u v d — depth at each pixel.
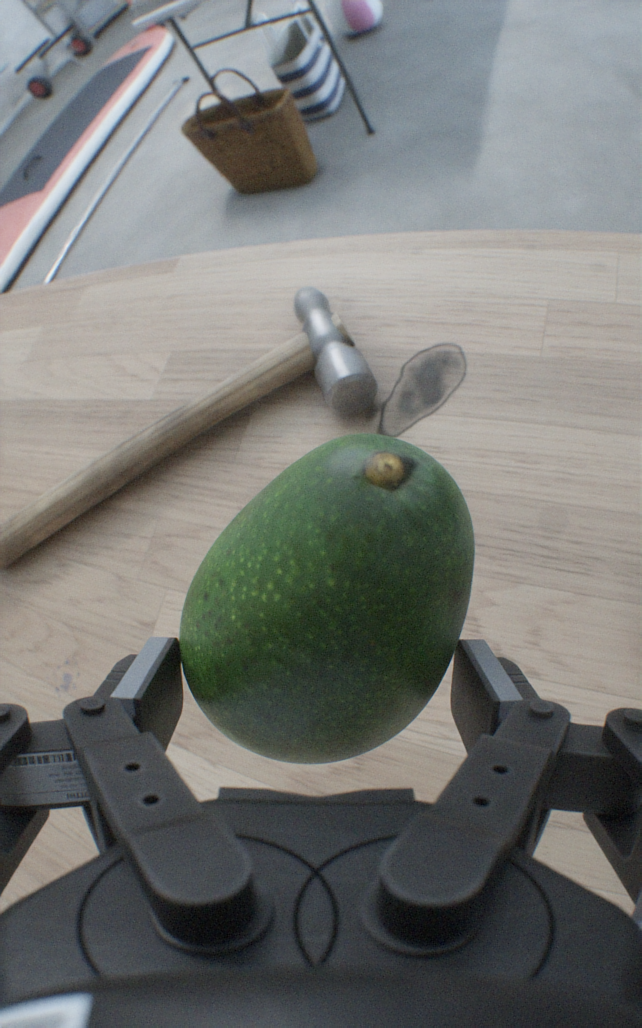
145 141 2.591
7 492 0.462
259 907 0.065
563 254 0.327
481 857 0.064
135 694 0.120
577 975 0.053
